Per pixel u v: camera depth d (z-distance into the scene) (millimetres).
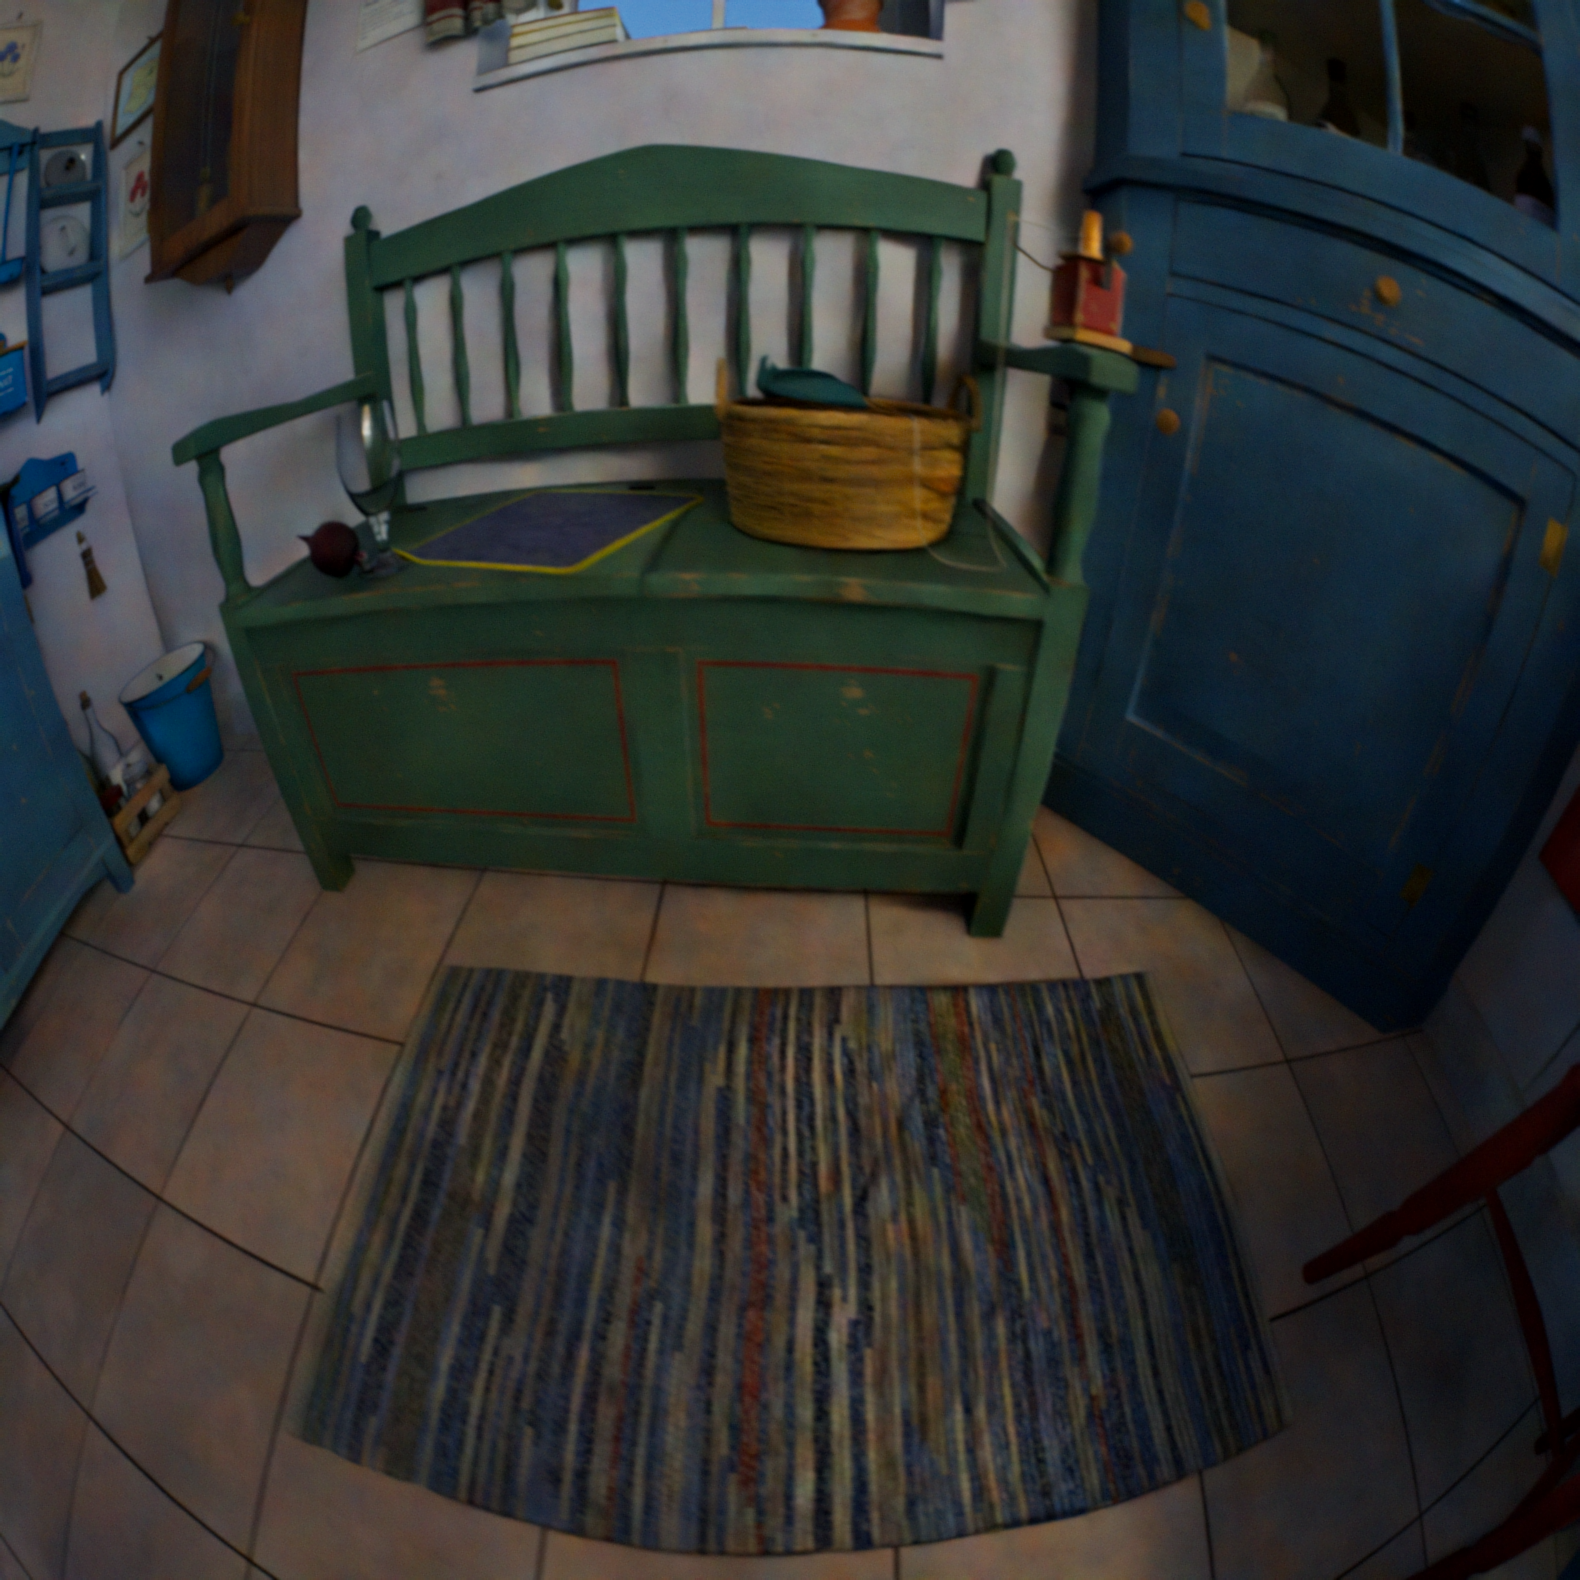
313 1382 363
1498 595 419
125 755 973
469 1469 350
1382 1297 412
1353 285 419
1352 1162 551
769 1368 459
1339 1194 526
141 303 622
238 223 521
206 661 1047
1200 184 488
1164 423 666
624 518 729
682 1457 393
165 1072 568
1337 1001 743
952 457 615
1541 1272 305
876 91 617
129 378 708
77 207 370
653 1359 455
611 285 790
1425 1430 270
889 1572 323
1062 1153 614
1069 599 594
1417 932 619
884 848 782
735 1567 327
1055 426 575
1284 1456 326
